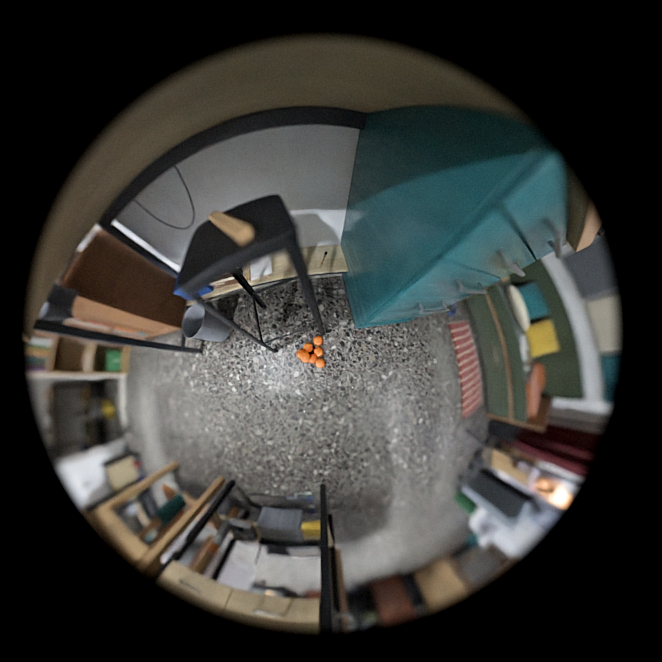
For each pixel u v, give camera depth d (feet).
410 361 2.462
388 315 1.519
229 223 0.457
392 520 1.248
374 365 2.434
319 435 2.064
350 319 2.658
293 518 1.038
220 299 2.728
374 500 1.545
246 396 2.201
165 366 2.188
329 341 2.534
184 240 1.269
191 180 0.547
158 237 0.914
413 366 2.434
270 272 2.070
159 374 2.104
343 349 2.501
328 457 1.931
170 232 0.987
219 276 0.515
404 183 0.453
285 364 2.400
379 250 1.077
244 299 2.729
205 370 2.272
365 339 2.561
